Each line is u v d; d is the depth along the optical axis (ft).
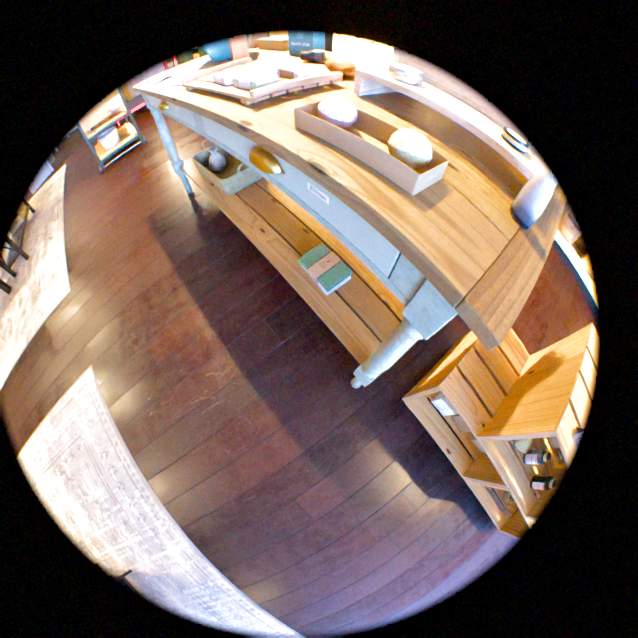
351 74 1.336
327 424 3.274
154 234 4.360
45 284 4.285
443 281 0.808
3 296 4.441
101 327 3.833
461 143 1.070
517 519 2.186
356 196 0.903
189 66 2.004
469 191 0.919
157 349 3.665
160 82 1.835
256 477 3.093
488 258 0.804
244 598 2.423
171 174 4.942
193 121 1.780
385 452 3.119
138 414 3.375
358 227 1.185
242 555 2.718
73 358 3.685
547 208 0.925
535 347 3.386
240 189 3.552
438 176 0.892
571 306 3.579
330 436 3.225
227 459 3.174
